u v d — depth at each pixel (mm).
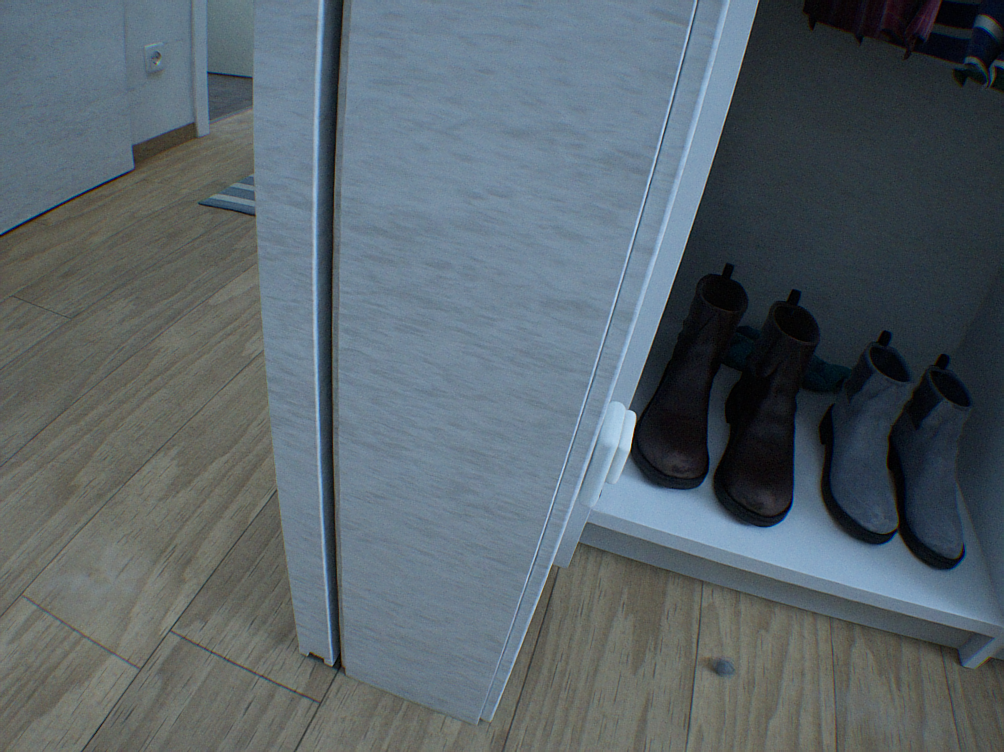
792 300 844
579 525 738
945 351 999
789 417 798
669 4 222
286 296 365
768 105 891
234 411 930
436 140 285
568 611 739
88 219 1373
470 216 302
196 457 845
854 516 746
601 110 255
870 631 752
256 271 1268
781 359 799
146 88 1622
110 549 699
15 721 507
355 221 323
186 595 673
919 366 1033
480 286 322
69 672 565
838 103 851
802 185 941
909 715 648
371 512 454
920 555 725
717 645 720
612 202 276
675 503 769
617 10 230
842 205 935
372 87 279
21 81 1160
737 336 1047
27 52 1144
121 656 596
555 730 615
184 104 1807
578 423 353
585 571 790
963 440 894
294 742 564
